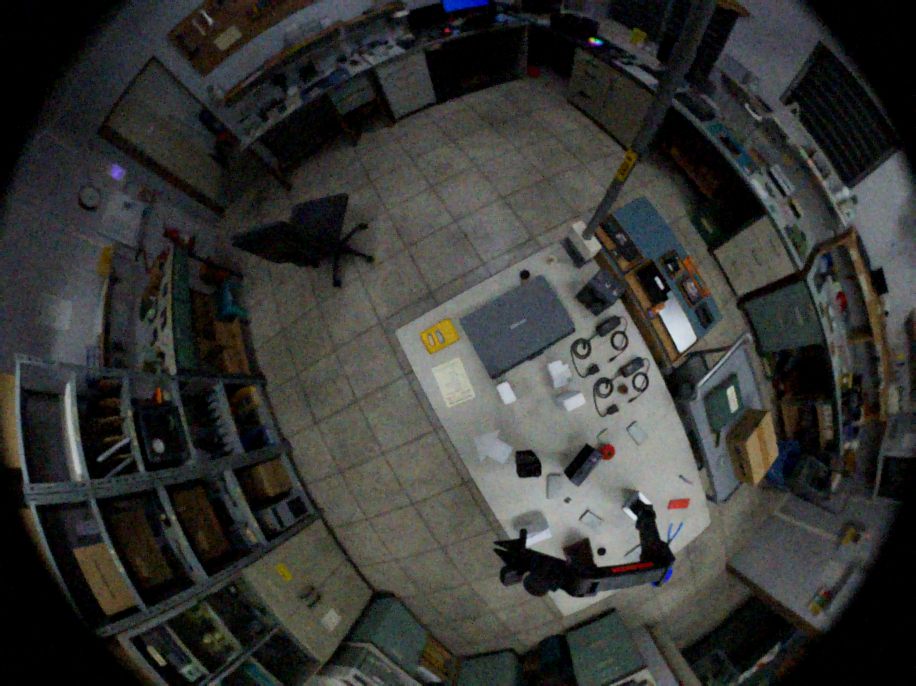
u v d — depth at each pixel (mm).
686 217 1645
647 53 1073
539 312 900
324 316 1864
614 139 1828
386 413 1688
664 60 983
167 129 1252
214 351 1574
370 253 1902
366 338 1791
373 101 2095
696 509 694
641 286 846
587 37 1222
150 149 1057
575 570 388
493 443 873
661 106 284
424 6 1237
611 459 807
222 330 1637
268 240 1075
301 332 1870
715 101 979
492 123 2008
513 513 818
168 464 787
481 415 896
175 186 1527
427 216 1896
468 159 1953
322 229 1451
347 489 1625
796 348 1213
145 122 884
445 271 1801
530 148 1909
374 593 1437
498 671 912
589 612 1197
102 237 717
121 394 618
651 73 1078
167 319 1097
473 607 1341
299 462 1700
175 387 976
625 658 597
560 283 939
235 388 1717
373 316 1812
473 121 2037
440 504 1541
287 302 1936
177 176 1528
